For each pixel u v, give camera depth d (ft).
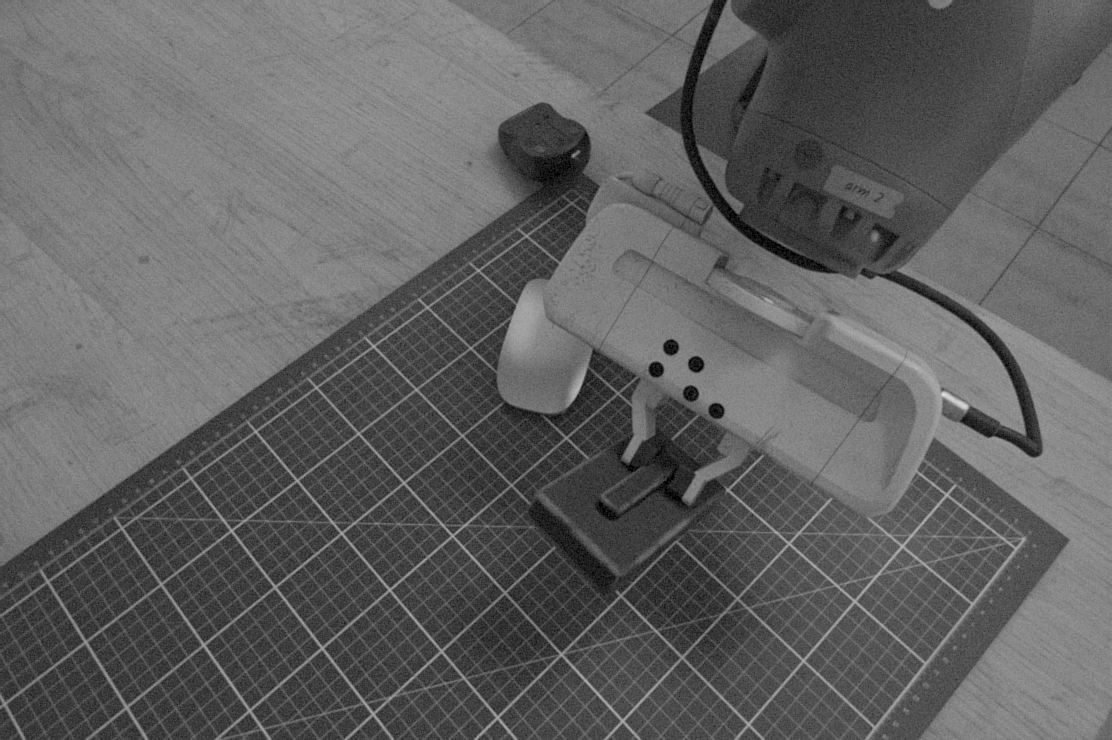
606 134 2.323
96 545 1.694
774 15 1.106
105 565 1.672
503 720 1.513
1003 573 1.650
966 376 1.901
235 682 1.552
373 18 2.602
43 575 1.662
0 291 2.050
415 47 2.527
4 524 1.730
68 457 1.810
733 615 1.610
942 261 5.191
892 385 1.183
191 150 2.302
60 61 2.505
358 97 2.411
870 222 1.117
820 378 1.243
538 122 2.194
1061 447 1.805
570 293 1.385
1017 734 1.504
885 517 1.713
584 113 2.368
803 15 1.083
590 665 1.563
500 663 1.566
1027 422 1.215
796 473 1.266
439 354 1.931
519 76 2.454
